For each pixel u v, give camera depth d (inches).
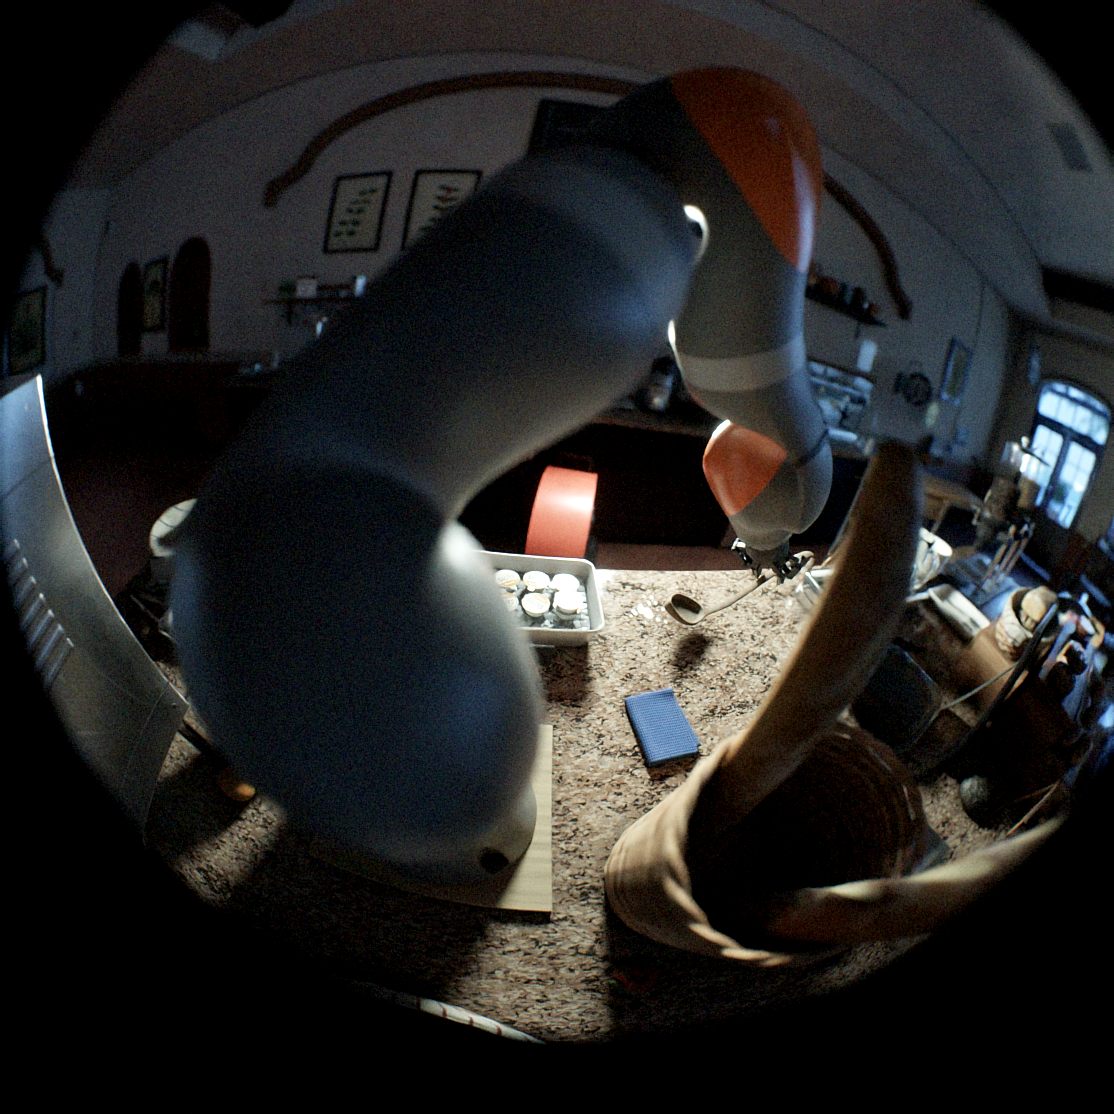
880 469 5.37
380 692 2.75
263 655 2.25
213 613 2.23
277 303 72.74
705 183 7.86
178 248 57.78
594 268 4.75
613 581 29.33
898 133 50.35
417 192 74.55
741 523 17.28
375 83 55.29
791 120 5.65
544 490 58.48
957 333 108.36
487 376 5.20
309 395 4.53
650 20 41.92
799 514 14.33
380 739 2.47
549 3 37.46
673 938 3.04
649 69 64.22
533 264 4.50
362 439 5.26
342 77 50.60
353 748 2.25
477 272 4.44
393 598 3.52
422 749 2.70
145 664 4.14
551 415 6.29
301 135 57.09
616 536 96.20
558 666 20.42
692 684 20.11
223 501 3.37
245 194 59.97
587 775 13.60
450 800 2.65
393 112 61.91
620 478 85.61
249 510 3.33
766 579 24.13
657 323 5.96
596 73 64.83
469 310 4.57
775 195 7.19
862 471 95.43
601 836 10.27
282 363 83.38
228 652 2.06
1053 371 90.28
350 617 3.04
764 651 23.11
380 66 52.36
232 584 2.53
